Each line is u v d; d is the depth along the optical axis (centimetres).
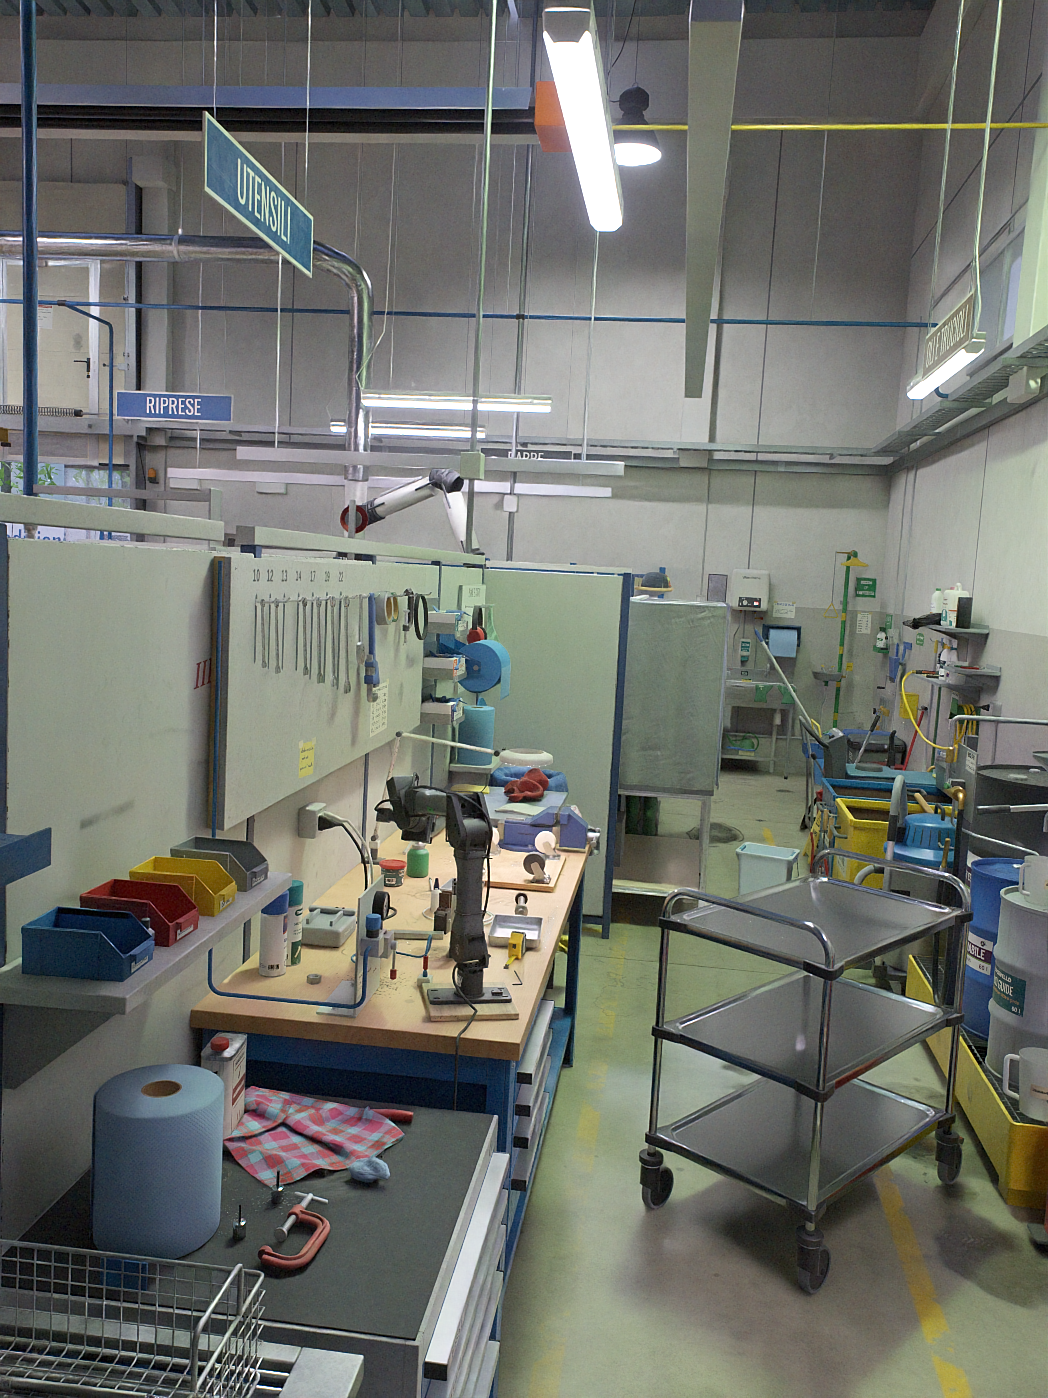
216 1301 122.2
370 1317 173.0
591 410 1155.0
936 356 509.5
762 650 1155.6
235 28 1165.6
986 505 760.4
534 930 319.0
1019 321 663.3
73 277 1198.3
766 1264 320.6
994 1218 351.4
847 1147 340.2
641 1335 288.0
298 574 290.0
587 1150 377.4
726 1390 270.7
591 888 595.2
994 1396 274.6
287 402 1195.6
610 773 588.3
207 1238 189.3
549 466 716.7
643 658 602.3
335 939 295.8
